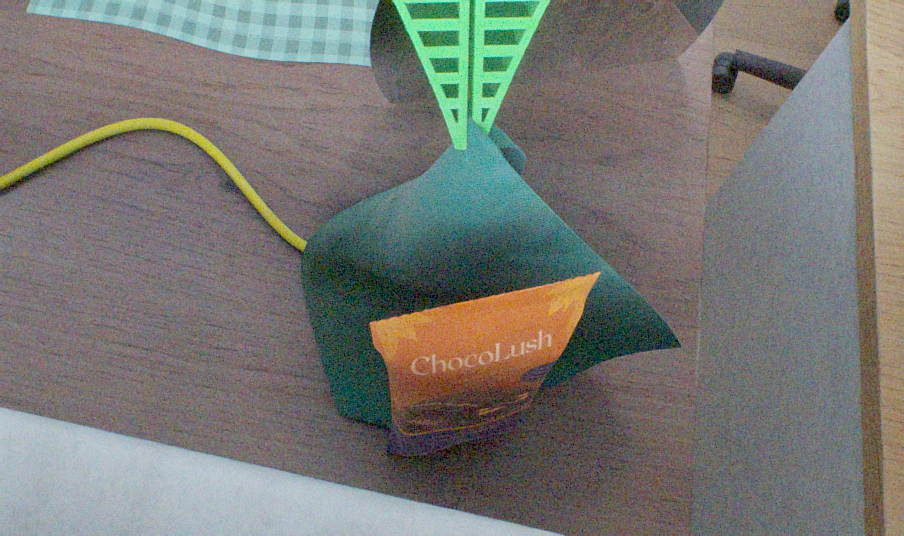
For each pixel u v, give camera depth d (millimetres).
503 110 487
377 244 369
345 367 424
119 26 495
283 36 497
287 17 503
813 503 500
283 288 440
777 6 1457
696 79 502
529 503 406
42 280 435
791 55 1420
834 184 543
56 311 429
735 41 1425
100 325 427
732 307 704
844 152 536
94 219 449
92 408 412
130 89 480
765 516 566
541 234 311
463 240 314
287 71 489
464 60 249
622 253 457
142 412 412
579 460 414
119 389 416
